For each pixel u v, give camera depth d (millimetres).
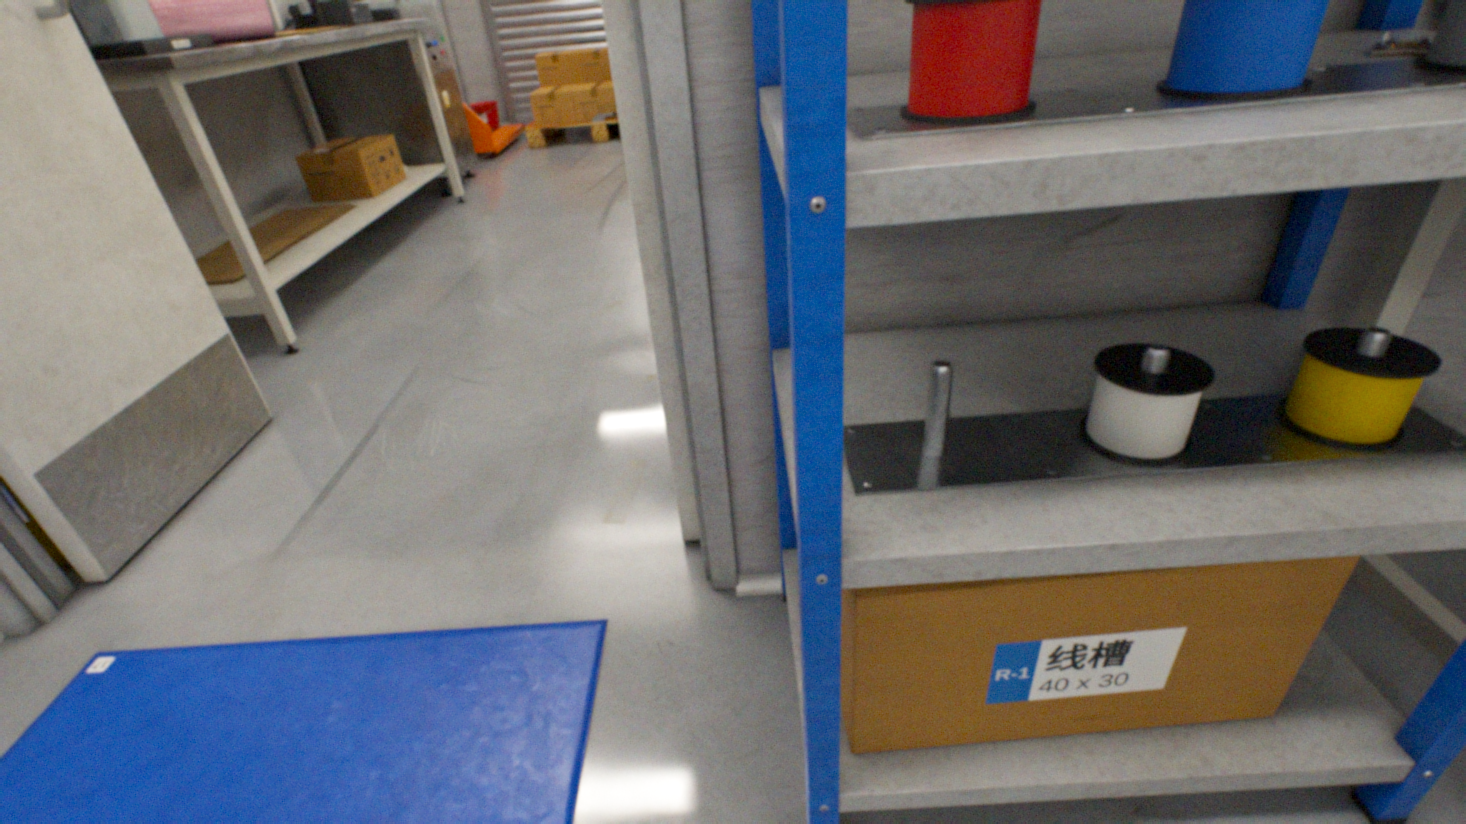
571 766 982
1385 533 594
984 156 436
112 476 1415
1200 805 874
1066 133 471
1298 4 474
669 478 1537
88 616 1320
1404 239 856
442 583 1317
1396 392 639
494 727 1045
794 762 964
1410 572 1154
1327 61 624
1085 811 879
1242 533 593
